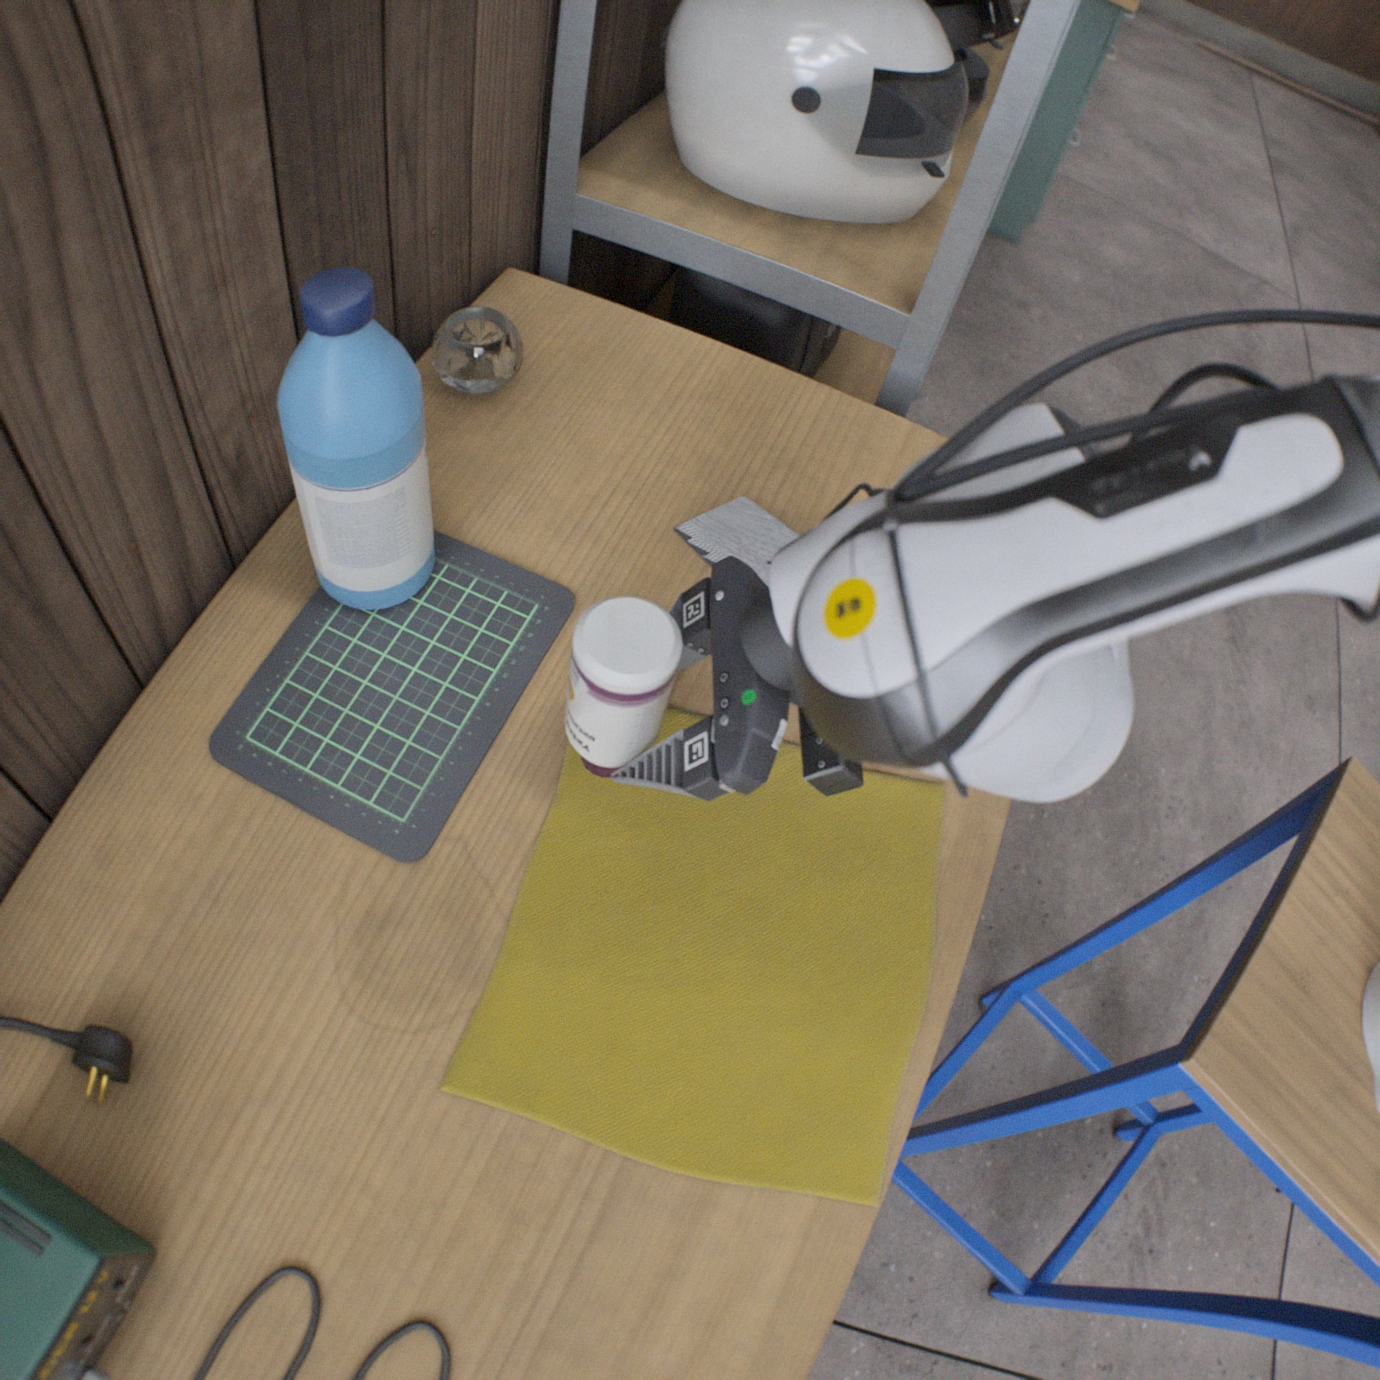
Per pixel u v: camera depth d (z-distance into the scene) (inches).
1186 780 70.97
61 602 20.86
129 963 21.43
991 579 12.66
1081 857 66.34
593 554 29.59
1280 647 80.03
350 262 26.77
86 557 21.20
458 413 31.87
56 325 16.82
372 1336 17.95
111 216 16.76
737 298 40.56
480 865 24.25
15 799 21.53
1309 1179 22.14
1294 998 25.10
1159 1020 60.51
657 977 23.39
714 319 41.71
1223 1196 54.02
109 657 23.73
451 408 31.95
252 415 25.68
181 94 16.73
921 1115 55.76
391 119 24.62
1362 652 81.88
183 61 16.23
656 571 29.59
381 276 28.85
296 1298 18.10
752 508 30.95
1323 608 83.88
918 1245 51.40
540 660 27.32
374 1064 21.33
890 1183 53.35
